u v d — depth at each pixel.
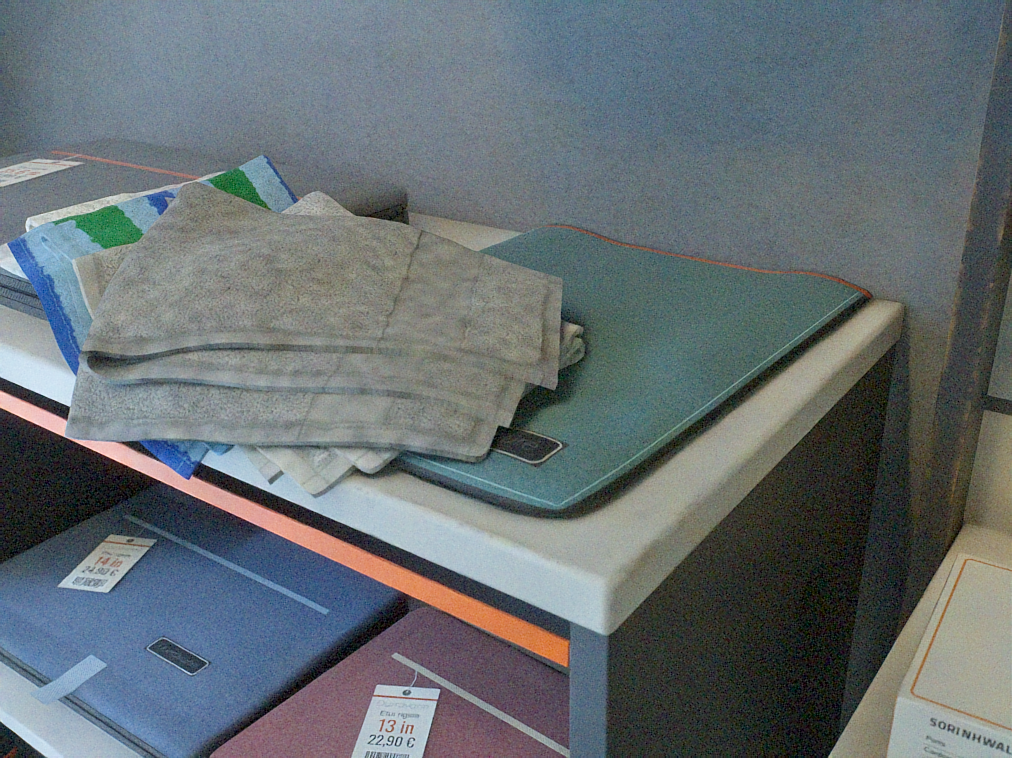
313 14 0.821
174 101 0.965
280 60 0.862
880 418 0.635
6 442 0.956
